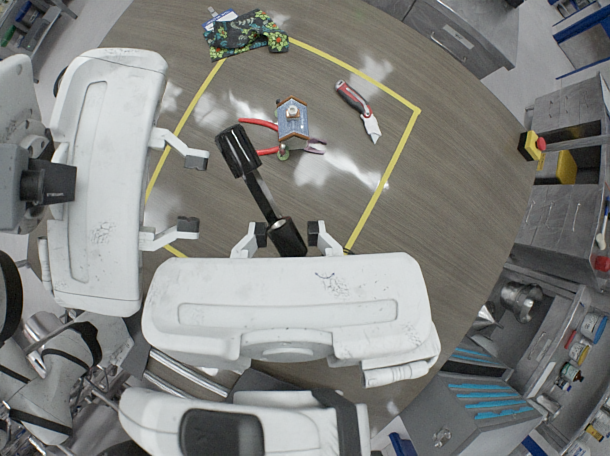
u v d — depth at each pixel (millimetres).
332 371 534
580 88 662
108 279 129
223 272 153
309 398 87
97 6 1165
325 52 467
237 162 160
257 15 445
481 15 433
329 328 125
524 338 1034
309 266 157
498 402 509
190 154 154
